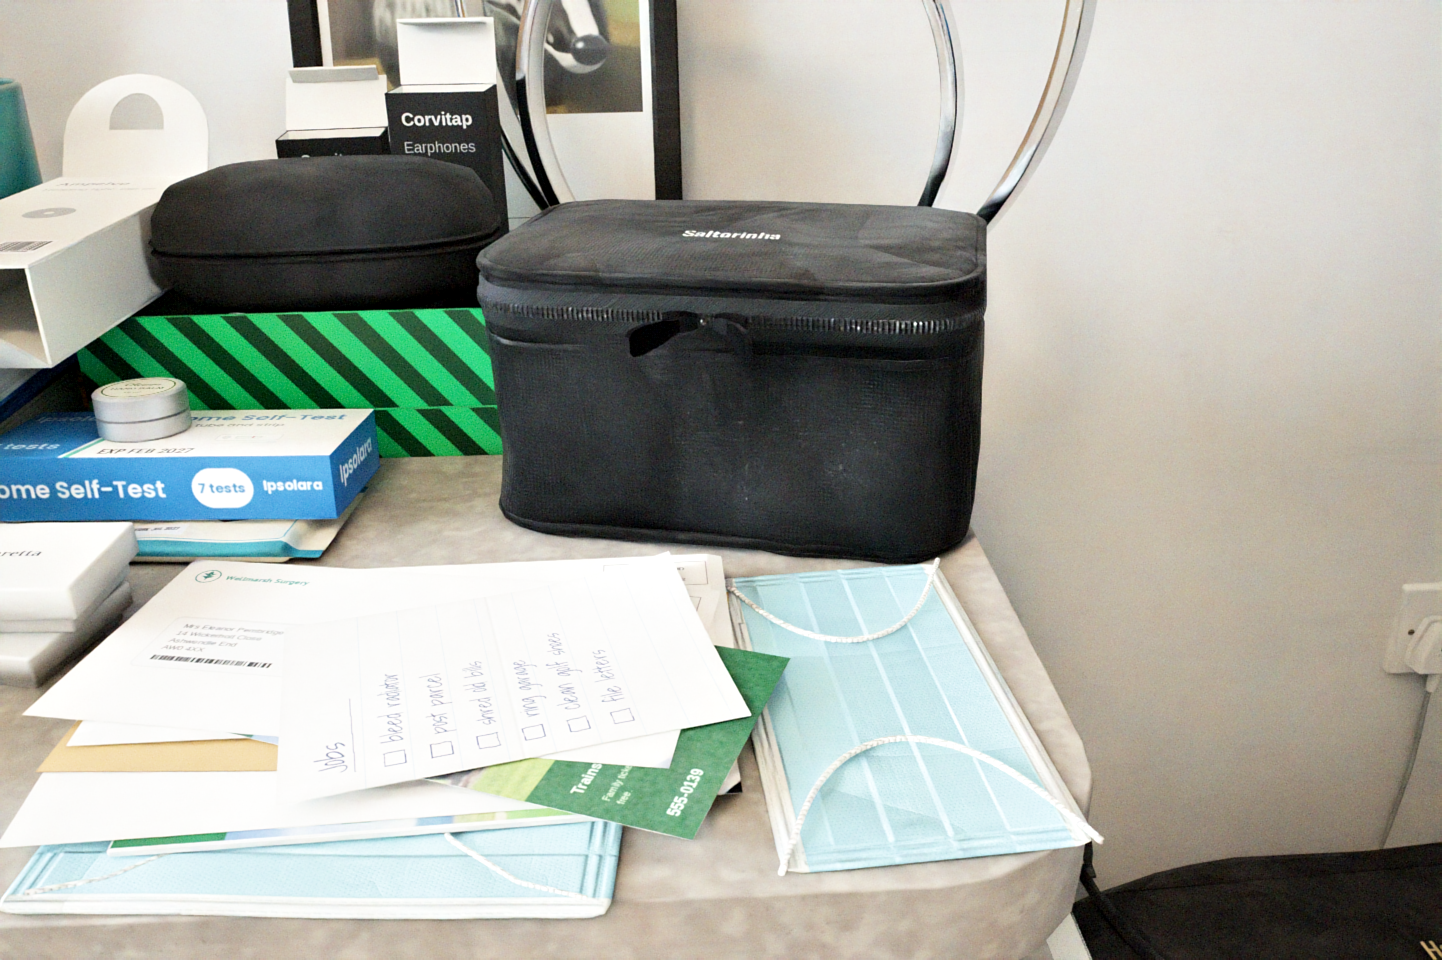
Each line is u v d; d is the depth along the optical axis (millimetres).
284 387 612
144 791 373
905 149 848
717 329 474
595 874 345
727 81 823
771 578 500
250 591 476
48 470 526
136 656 433
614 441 516
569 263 489
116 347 600
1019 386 927
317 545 528
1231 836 1126
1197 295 904
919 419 487
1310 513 986
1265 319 914
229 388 611
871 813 368
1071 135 850
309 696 409
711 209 574
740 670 422
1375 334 924
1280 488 975
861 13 809
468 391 616
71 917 335
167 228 584
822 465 506
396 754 379
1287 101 847
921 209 574
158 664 429
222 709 403
